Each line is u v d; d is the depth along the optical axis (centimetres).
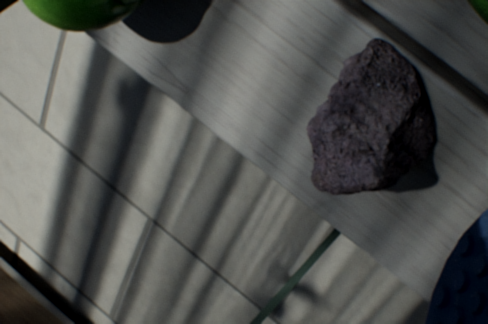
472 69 27.8
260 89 33.5
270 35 31.7
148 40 35.4
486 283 10.2
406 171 30.0
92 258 190.7
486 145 29.1
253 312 168.5
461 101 28.8
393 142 28.6
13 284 66.6
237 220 155.7
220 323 176.9
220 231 160.1
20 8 156.0
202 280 171.9
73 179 177.6
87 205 180.0
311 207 35.7
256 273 161.2
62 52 156.6
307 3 29.9
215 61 34.0
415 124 29.0
